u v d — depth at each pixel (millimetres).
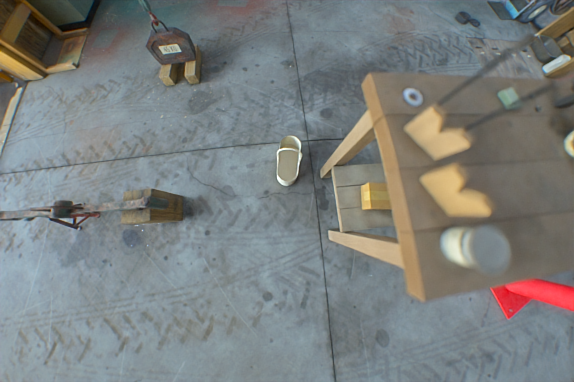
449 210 304
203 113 1259
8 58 1117
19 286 960
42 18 1264
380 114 366
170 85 1314
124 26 1494
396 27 1520
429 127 303
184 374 884
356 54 1418
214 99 1288
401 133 350
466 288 282
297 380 889
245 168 1165
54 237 1038
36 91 1317
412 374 896
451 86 384
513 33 1575
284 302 986
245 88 1313
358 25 1510
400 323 961
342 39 1458
